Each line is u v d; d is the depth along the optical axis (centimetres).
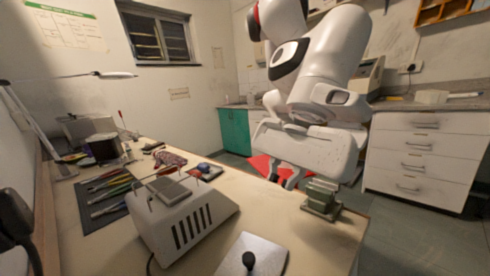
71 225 54.2
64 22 172.8
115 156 93.6
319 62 30.3
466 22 155.4
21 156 70.9
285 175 86.1
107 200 63.3
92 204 62.0
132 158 98.0
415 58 175.9
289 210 48.3
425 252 128.9
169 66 238.6
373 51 192.3
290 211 48.0
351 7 29.8
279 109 85.5
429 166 147.0
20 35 159.0
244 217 47.6
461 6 154.4
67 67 177.2
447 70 167.0
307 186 45.8
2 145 56.5
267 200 53.1
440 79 170.7
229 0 288.0
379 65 166.7
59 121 136.4
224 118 297.3
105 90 197.5
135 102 218.0
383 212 162.4
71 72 179.3
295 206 49.5
